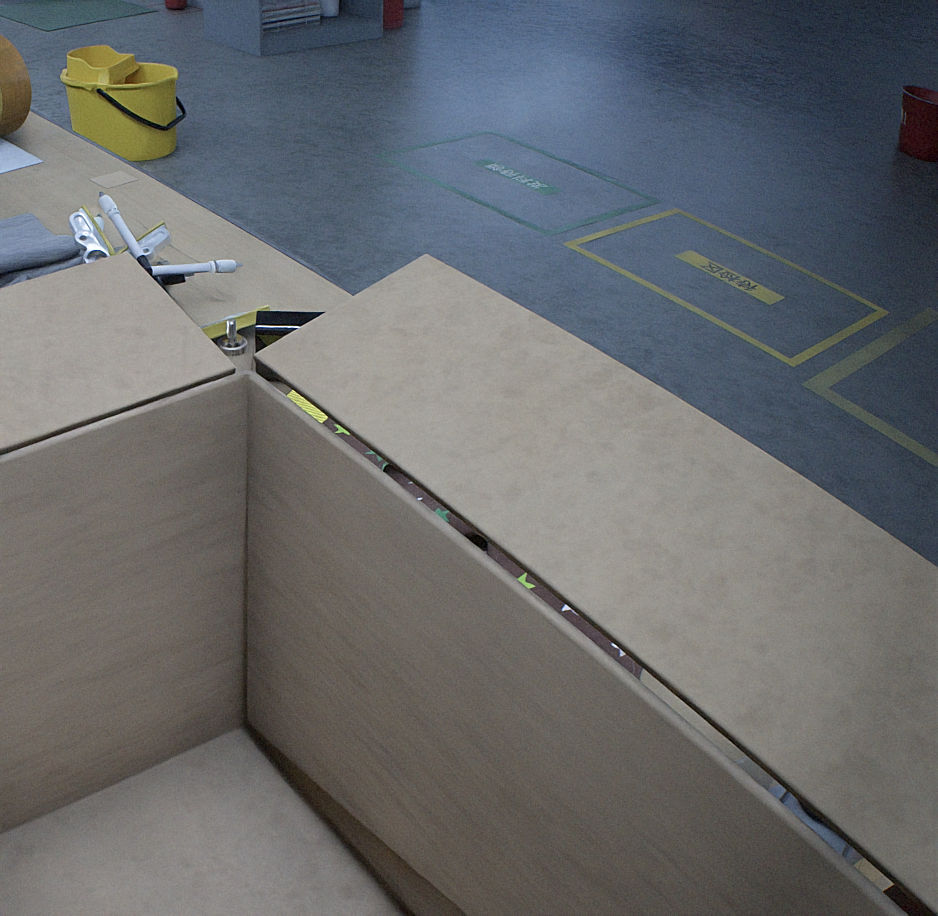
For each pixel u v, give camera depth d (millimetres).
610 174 2808
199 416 322
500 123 3188
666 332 2071
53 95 3675
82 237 743
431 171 2852
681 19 4572
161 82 2879
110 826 397
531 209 2612
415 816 325
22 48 4331
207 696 408
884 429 1738
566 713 235
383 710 320
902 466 1645
